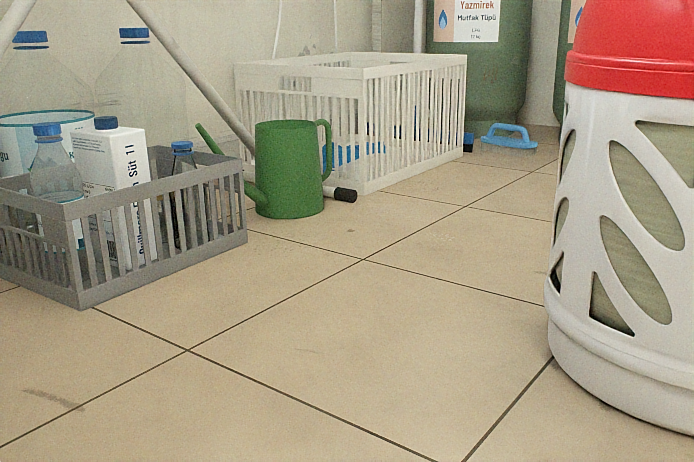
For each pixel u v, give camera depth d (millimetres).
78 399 606
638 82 481
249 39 1485
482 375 635
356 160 1444
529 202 1207
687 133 467
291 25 1588
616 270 537
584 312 573
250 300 810
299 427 559
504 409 580
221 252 970
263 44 1524
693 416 524
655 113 477
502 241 1004
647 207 502
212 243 951
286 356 676
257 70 1345
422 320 750
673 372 514
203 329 737
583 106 544
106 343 709
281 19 1557
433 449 528
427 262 925
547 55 1954
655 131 484
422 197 1251
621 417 566
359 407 586
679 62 456
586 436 541
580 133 552
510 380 625
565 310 602
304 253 967
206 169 915
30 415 582
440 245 991
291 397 603
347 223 1103
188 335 724
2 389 624
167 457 524
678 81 457
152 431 557
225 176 998
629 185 511
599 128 525
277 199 1119
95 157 867
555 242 621
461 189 1303
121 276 826
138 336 724
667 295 503
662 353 518
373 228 1075
